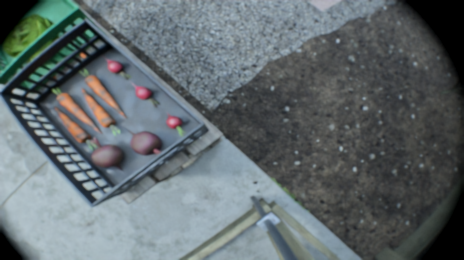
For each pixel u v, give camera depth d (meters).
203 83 0.975
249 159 0.955
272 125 0.961
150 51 0.987
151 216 0.929
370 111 0.965
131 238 0.922
